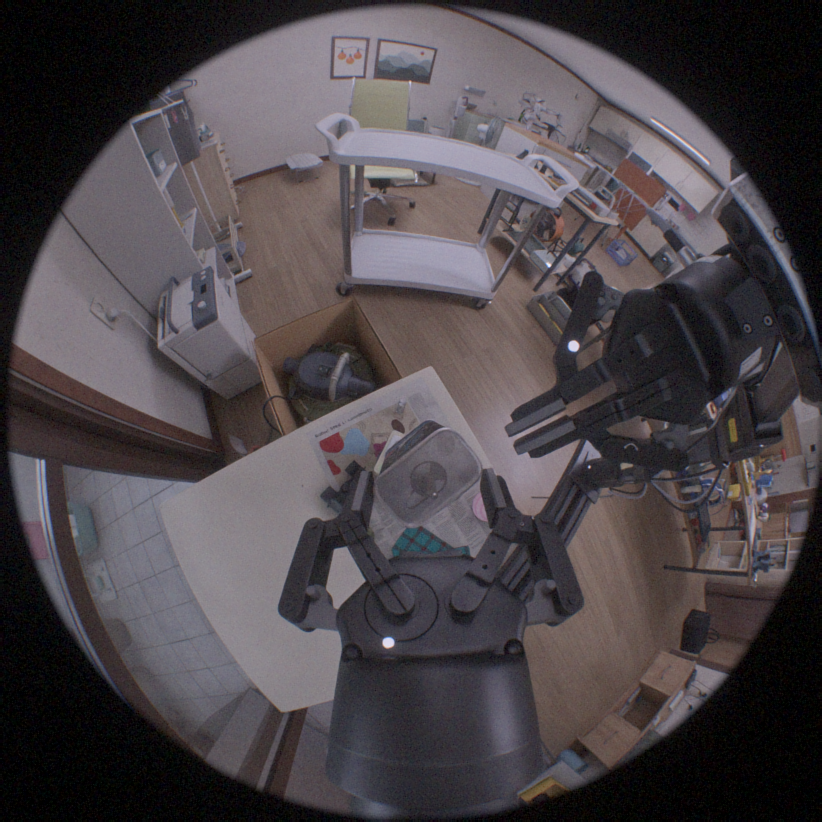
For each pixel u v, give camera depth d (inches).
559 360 4.58
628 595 41.84
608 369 3.94
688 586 44.70
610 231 112.23
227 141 45.44
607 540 45.94
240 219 58.88
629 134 64.35
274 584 15.38
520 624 2.83
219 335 26.82
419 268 51.73
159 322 21.54
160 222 15.31
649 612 40.49
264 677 11.80
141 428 18.67
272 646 13.29
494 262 66.93
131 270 16.82
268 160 65.18
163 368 26.66
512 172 29.27
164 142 10.96
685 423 3.34
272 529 16.83
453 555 4.19
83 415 10.05
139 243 15.07
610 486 19.18
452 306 57.60
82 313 10.06
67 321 7.94
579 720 26.83
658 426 46.05
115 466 13.33
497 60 40.31
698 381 3.05
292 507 17.72
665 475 55.70
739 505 57.14
